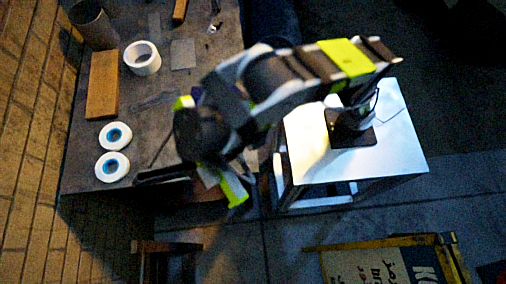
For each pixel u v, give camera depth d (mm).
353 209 1426
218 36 876
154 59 794
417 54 1808
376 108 869
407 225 1388
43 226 675
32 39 707
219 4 900
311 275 1310
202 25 897
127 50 803
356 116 592
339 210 1426
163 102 783
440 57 1794
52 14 796
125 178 698
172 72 825
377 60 403
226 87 271
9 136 606
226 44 863
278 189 1339
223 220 1421
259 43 1592
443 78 1730
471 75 1733
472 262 1315
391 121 849
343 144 807
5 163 589
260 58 295
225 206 1449
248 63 288
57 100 777
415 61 1787
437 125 1603
